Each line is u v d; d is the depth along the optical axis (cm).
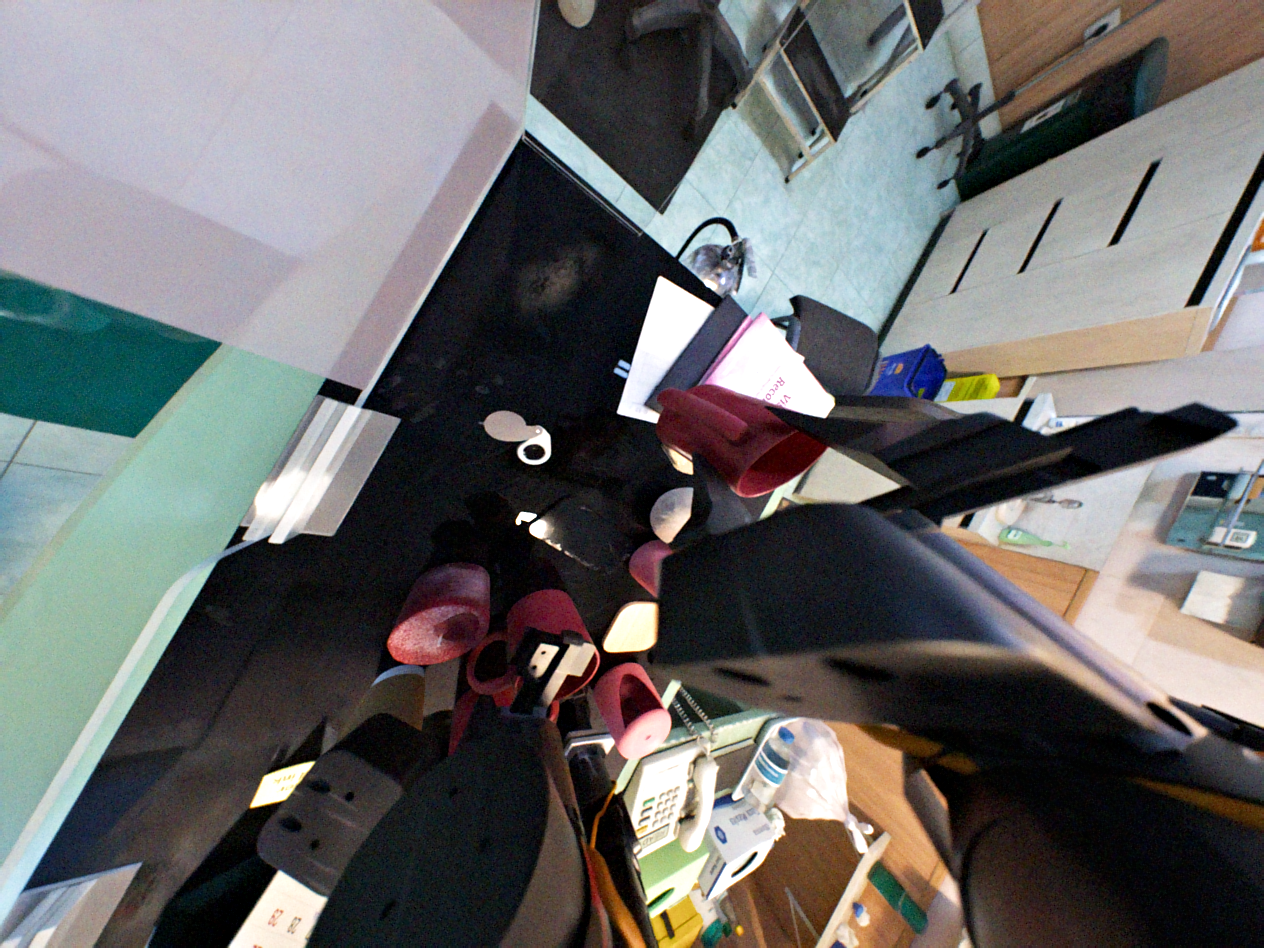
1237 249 91.5
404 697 24.2
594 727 41.6
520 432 25.9
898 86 140.3
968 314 142.9
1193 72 137.3
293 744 25.3
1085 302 112.7
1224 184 99.2
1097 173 128.0
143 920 23.4
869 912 111.8
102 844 21.3
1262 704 79.2
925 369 154.7
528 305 25.8
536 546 31.3
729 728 63.3
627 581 38.2
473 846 7.6
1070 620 106.3
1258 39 125.7
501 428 25.2
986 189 178.8
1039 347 124.0
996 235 149.2
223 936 25.6
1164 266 101.4
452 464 25.9
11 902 20.5
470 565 28.0
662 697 47.0
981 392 141.7
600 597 36.8
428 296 22.6
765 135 114.3
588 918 8.0
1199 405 6.1
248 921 22.2
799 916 124.6
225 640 21.8
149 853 22.6
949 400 150.5
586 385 29.8
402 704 23.5
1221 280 91.2
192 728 22.1
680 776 52.8
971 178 175.9
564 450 30.3
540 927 6.7
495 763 9.8
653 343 31.9
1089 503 113.7
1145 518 104.3
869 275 163.1
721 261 71.0
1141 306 101.4
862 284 162.1
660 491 37.2
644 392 32.8
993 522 114.1
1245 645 83.8
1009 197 152.6
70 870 20.9
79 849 20.8
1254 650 82.7
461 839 7.8
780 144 118.2
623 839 29.5
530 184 23.9
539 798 8.4
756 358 36.7
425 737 13.5
